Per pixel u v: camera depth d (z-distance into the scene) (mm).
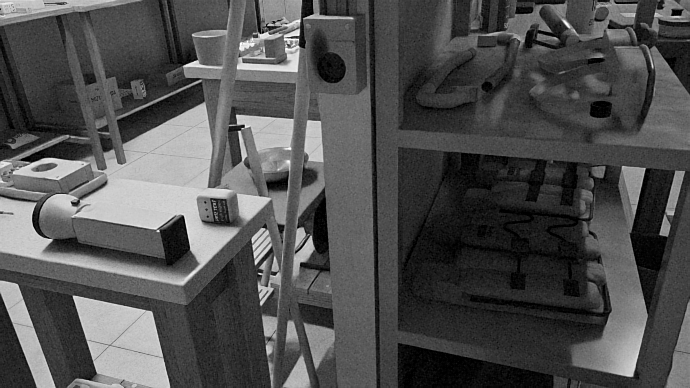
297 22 2017
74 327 1140
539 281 978
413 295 1057
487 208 1318
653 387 845
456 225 1203
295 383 1558
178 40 4393
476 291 984
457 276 1036
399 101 789
